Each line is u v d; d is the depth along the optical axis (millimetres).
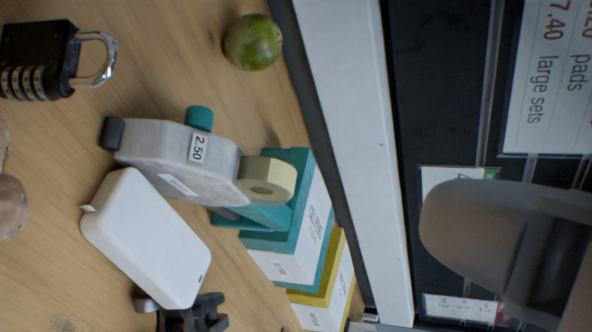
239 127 727
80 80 347
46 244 436
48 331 451
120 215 464
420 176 983
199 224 663
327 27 695
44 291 441
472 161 908
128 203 471
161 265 502
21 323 423
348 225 1315
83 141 458
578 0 606
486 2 638
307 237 820
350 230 1335
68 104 436
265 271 873
